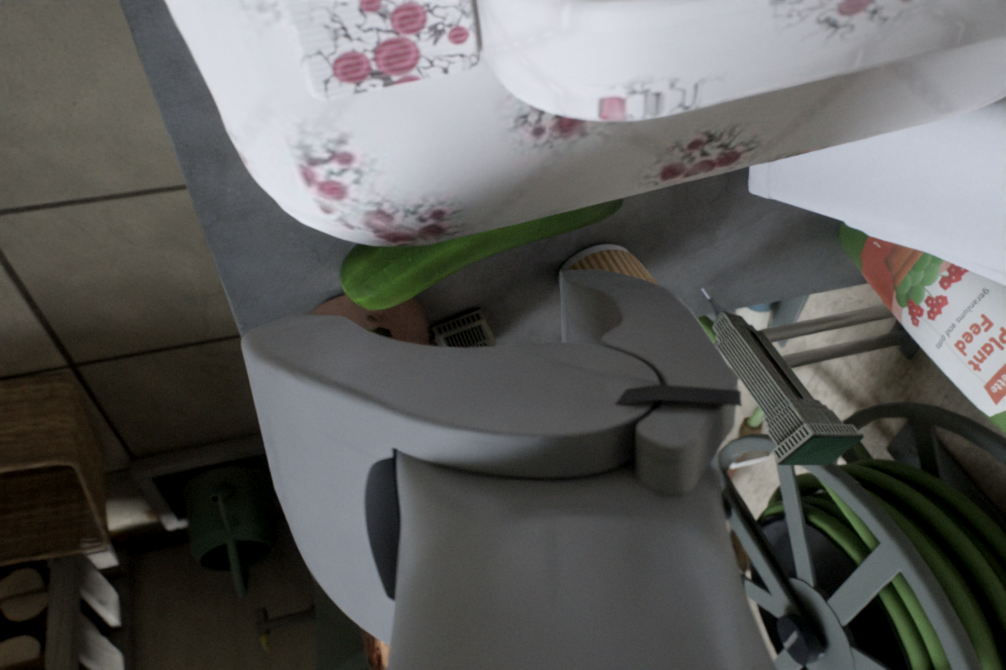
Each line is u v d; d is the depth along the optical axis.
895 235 0.410
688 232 0.502
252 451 1.876
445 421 0.154
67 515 1.698
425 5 0.156
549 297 0.512
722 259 0.533
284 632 2.019
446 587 0.133
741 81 0.150
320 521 0.200
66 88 1.149
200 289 1.510
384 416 0.162
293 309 0.455
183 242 1.416
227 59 0.165
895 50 0.155
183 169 0.366
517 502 0.148
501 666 0.112
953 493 0.637
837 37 0.149
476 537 0.140
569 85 0.148
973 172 0.358
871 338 0.774
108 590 1.909
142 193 1.318
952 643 0.507
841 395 0.915
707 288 0.554
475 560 0.135
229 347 1.652
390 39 0.159
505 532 0.138
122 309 1.494
